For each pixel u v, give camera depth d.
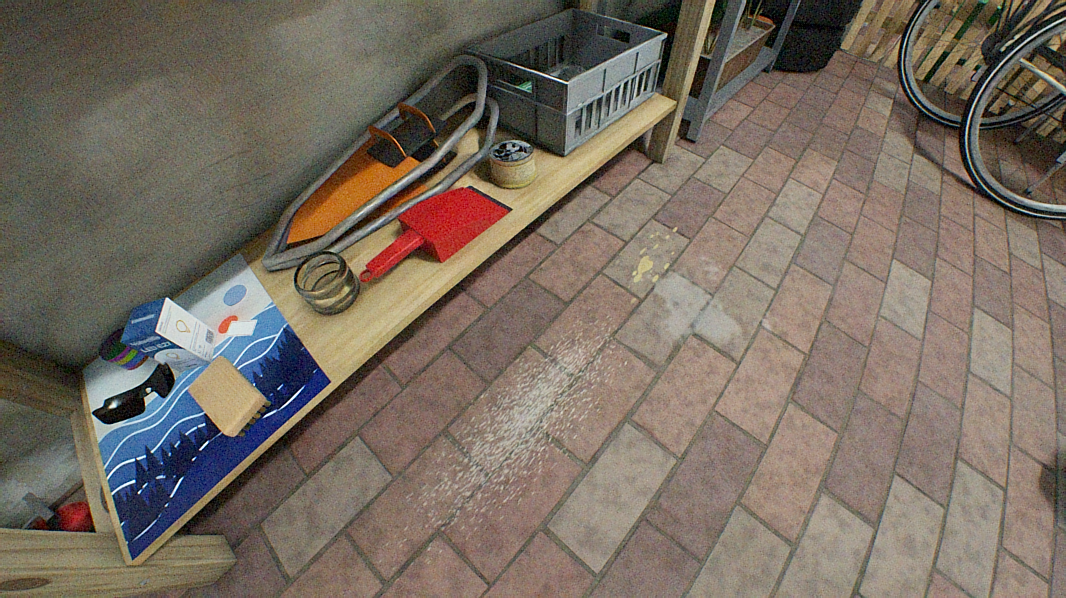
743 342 0.747
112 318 0.532
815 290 0.817
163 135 0.467
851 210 0.976
